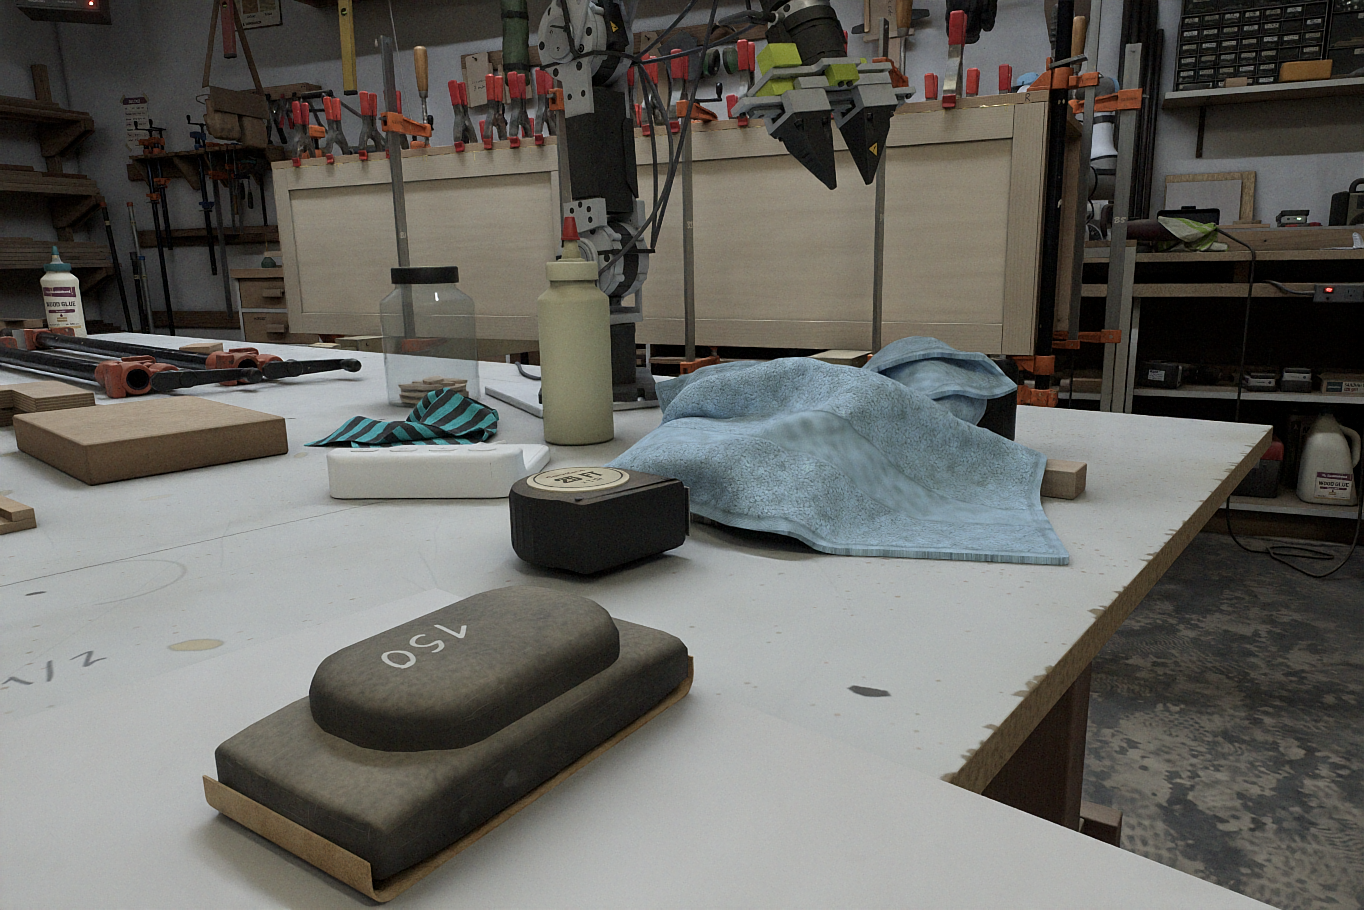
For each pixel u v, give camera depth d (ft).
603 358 2.627
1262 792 5.140
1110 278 7.162
